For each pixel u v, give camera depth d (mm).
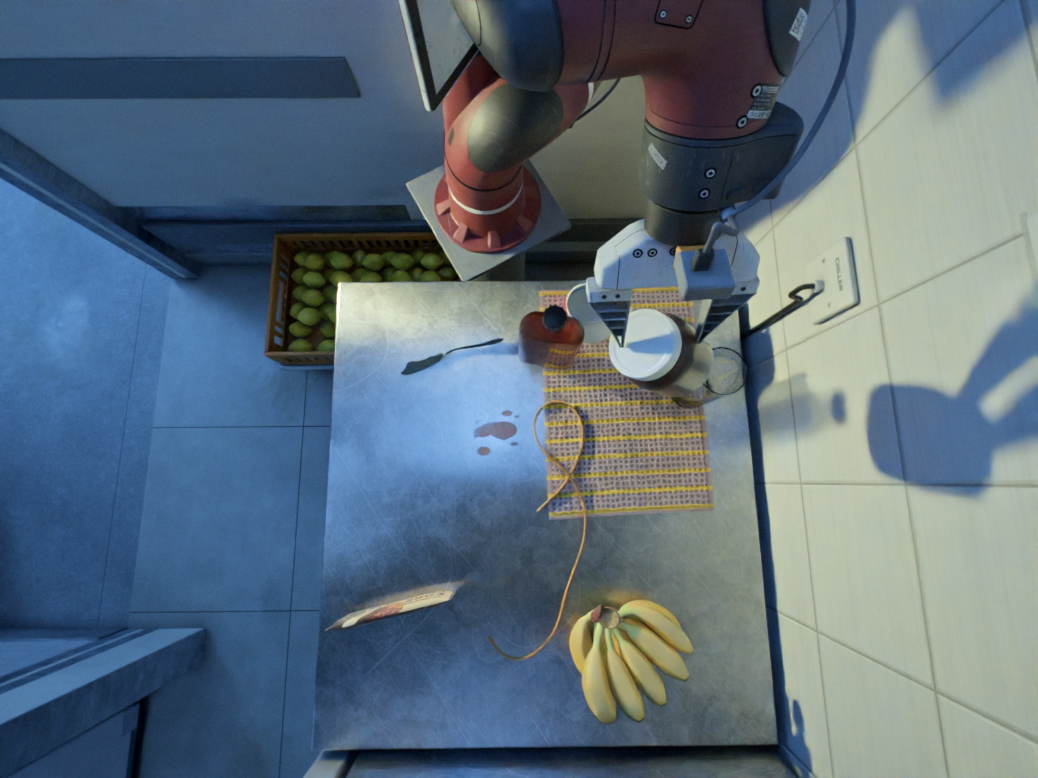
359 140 1188
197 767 1549
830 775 665
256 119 1116
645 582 799
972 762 456
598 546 808
